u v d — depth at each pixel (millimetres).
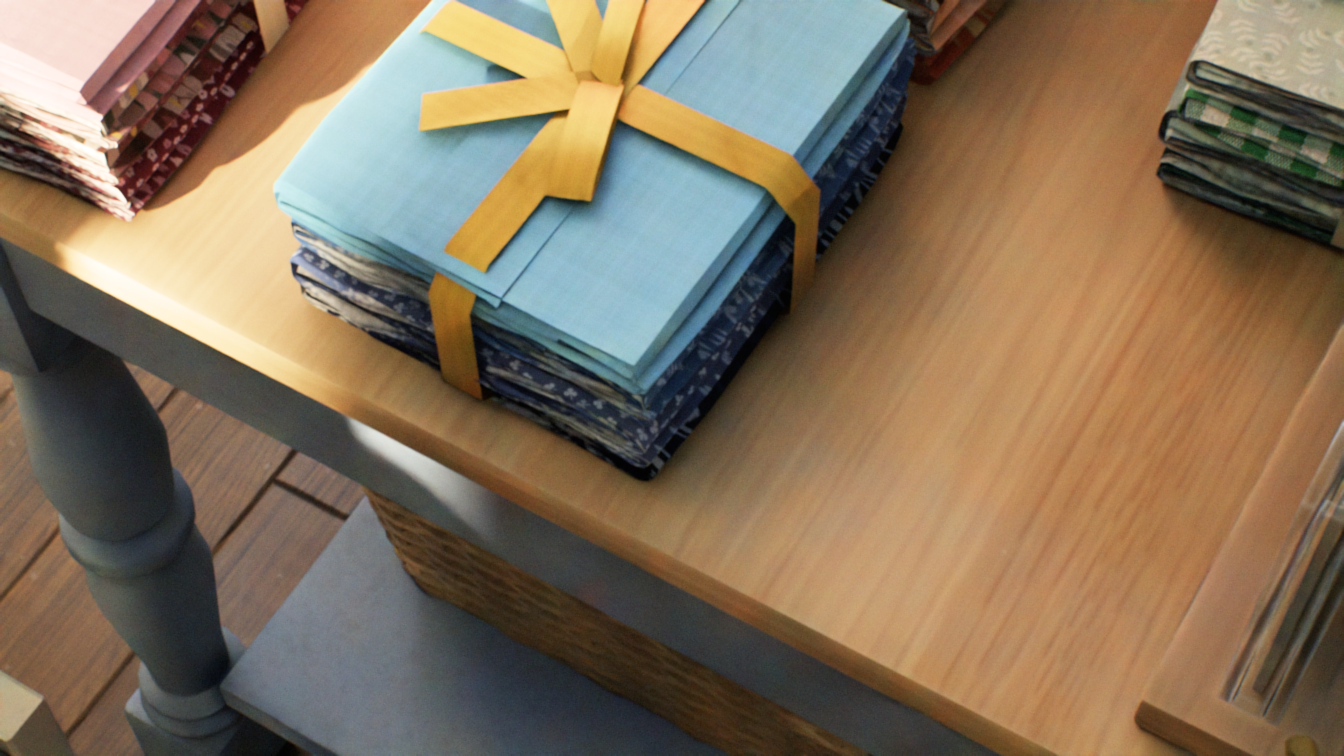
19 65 574
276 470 1224
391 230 533
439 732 1002
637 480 553
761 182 534
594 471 556
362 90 559
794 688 647
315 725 1007
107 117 578
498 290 522
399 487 696
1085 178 597
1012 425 556
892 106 574
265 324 585
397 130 551
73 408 840
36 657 1169
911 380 565
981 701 516
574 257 527
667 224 531
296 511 1209
